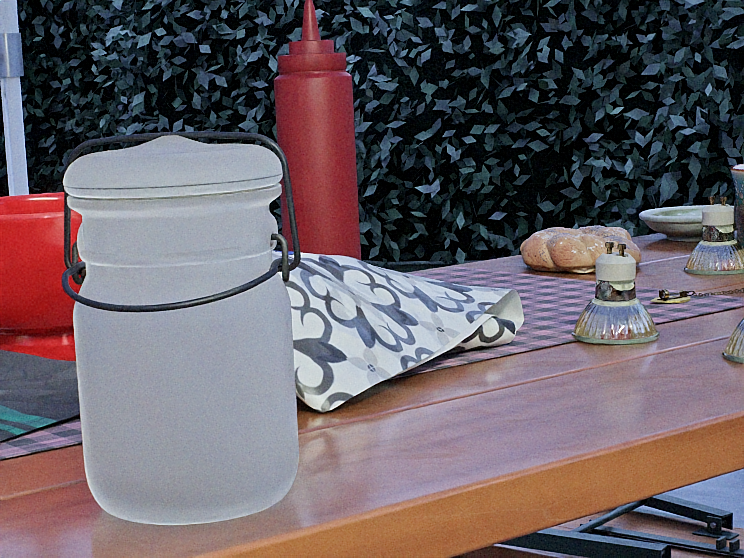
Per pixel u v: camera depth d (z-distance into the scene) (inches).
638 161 256.00
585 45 261.95
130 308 22.49
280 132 44.30
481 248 276.21
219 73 303.35
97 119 343.59
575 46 265.43
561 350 35.26
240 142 306.33
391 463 26.24
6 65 145.35
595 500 26.47
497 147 268.40
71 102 334.16
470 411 29.74
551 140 270.29
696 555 86.75
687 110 256.48
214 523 23.30
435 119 273.50
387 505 23.84
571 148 272.48
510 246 276.74
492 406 30.06
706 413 28.64
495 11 260.72
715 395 30.05
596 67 261.51
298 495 24.59
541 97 270.25
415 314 33.90
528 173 274.30
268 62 295.79
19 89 146.71
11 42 145.41
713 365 32.82
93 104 349.55
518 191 275.41
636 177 255.79
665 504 94.13
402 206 283.22
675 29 254.74
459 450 26.87
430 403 30.71
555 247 46.92
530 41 268.27
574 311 40.09
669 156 259.57
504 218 277.93
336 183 44.07
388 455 26.77
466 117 270.19
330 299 31.75
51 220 34.51
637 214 264.27
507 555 89.83
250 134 23.49
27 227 34.47
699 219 51.97
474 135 273.97
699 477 28.07
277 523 23.15
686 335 36.31
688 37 253.34
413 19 273.40
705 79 238.13
